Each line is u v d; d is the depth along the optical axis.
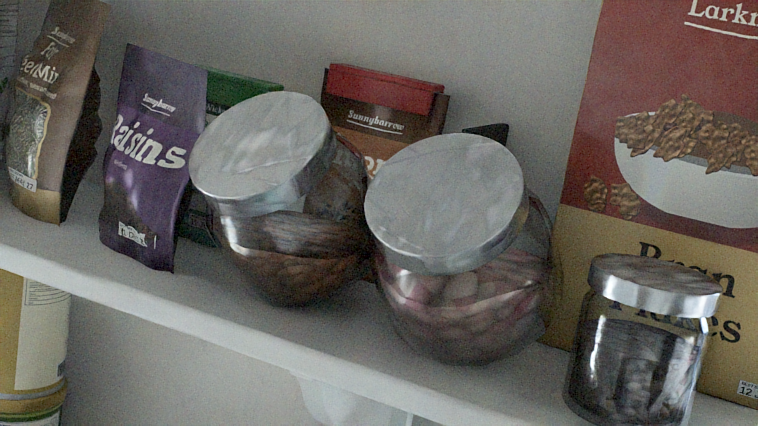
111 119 0.899
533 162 0.742
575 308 0.675
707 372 0.645
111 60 0.890
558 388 0.617
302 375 0.664
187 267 0.724
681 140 0.630
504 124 0.735
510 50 0.737
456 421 0.576
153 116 0.710
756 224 0.619
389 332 0.663
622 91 0.641
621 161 0.647
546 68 0.727
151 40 0.869
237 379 0.884
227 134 0.649
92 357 0.951
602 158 0.652
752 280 0.624
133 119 0.723
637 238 0.650
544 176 0.740
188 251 0.762
